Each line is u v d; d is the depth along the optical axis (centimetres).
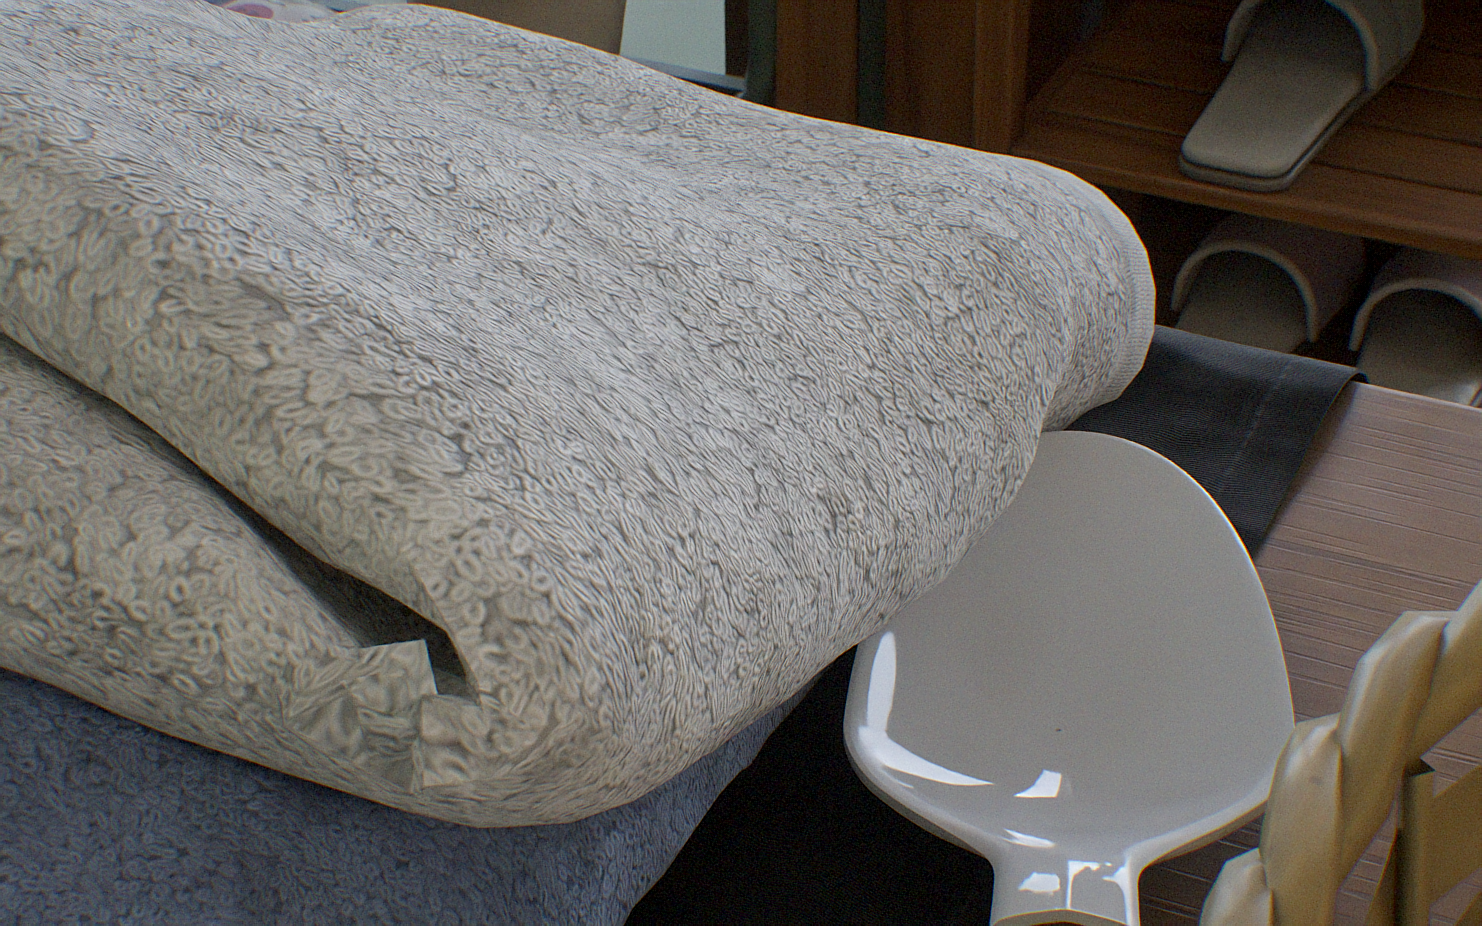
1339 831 26.9
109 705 28.6
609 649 28.3
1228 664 38.0
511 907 30.6
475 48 44.6
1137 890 33.0
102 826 28.0
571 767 28.2
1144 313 43.6
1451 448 43.2
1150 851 34.1
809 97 218.0
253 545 28.3
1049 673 38.6
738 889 35.8
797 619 32.4
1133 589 39.7
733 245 36.8
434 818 30.5
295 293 29.2
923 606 39.0
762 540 31.8
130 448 29.2
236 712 28.0
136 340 28.9
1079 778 37.1
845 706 36.9
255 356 28.6
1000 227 40.3
